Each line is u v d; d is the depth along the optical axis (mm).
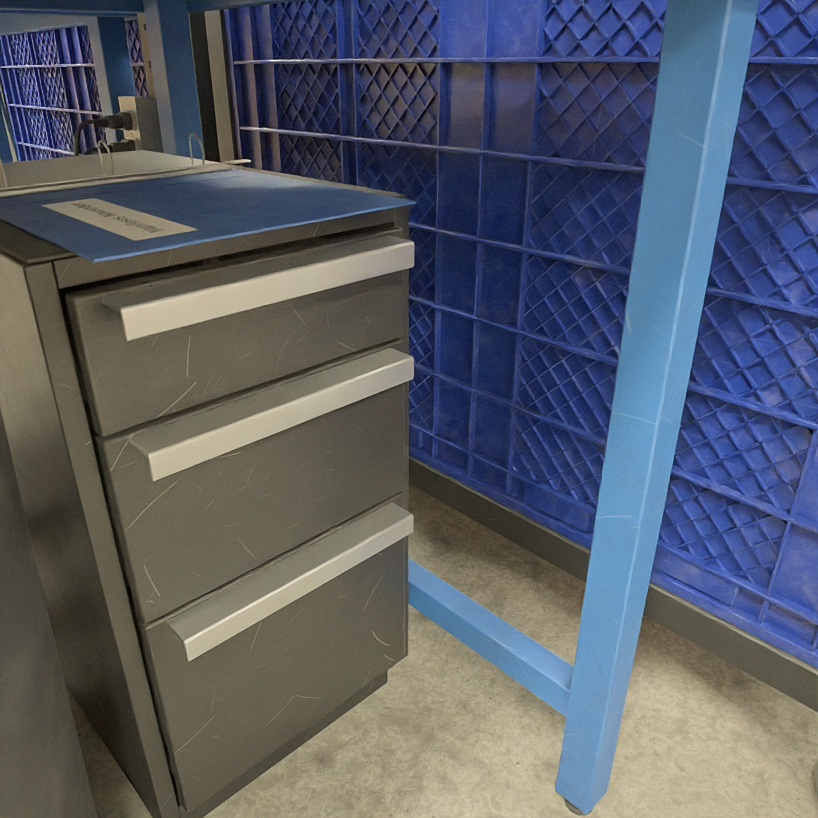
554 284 834
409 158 944
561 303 841
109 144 1066
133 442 539
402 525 766
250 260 569
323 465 701
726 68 462
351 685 856
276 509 676
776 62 587
